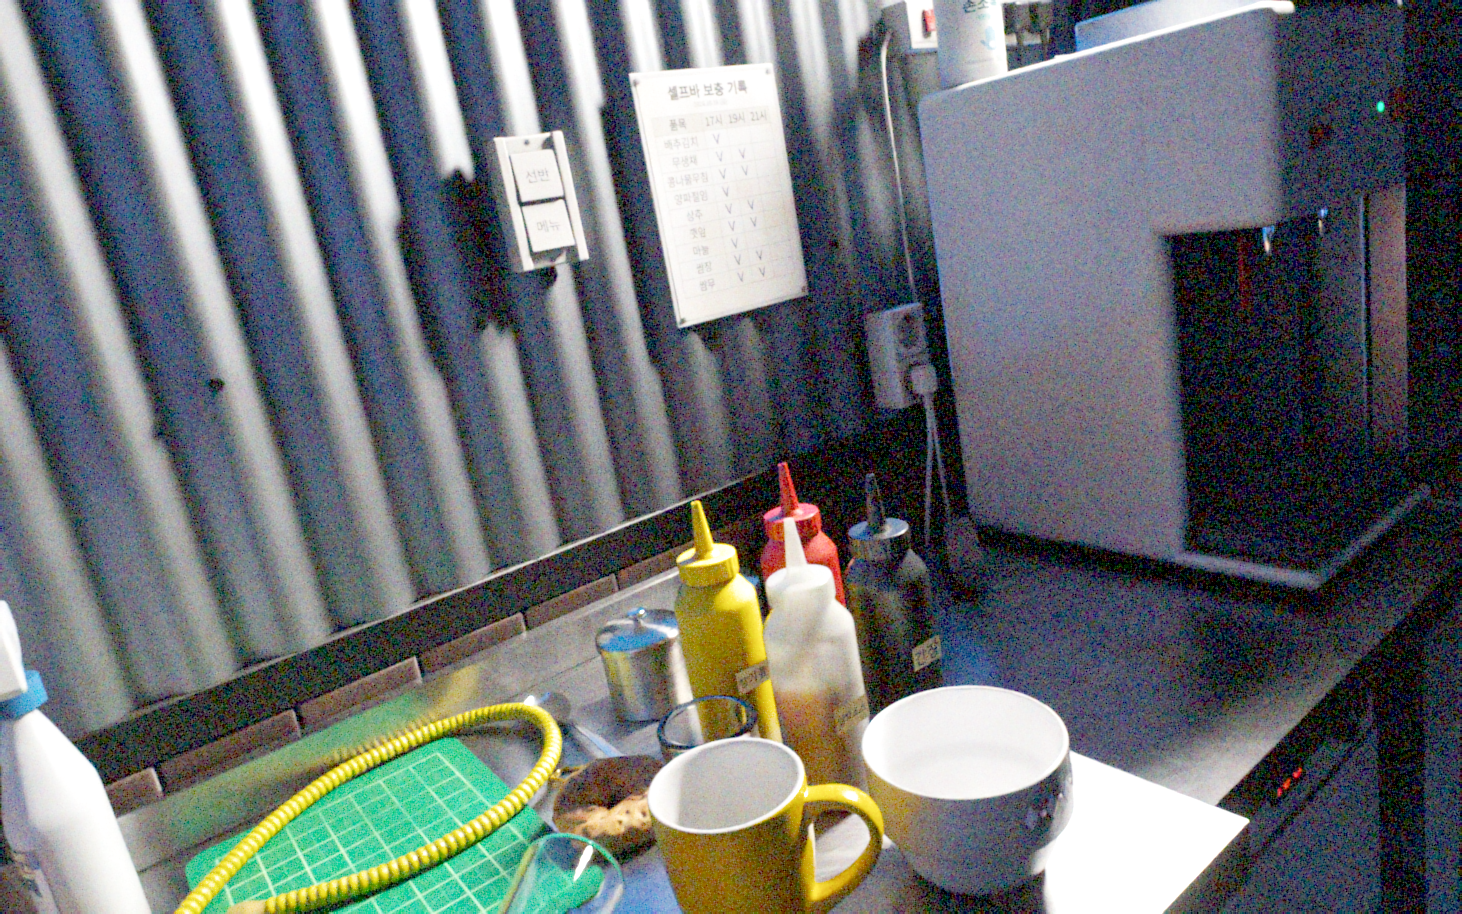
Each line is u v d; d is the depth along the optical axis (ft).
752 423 3.571
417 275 2.812
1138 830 1.908
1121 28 4.008
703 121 3.291
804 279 3.629
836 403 3.858
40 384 2.292
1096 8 4.628
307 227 2.614
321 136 2.599
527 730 2.757
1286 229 3.521
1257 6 2.634
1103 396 3.344
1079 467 3.509
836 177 3.769
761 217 3.478
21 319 2.257
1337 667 2.620
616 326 3.183
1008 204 3.427
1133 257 3.109
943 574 3.707
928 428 3.864
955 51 3.511
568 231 2.936
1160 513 3.299
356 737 2.701
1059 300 3.374
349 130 2.619
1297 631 2.838
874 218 3.844
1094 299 3.264
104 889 1.992
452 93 2.825
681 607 2.327
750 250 3.461
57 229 2.252
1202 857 1.807
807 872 1.681
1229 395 3.368
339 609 2.759
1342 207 3.551
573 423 3.113
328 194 2.635
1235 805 2.242
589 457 3.156
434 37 2.774
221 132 2.453
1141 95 2.941
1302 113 2.758
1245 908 3.062
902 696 2.308
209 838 2.496
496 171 2.815
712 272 3.369
